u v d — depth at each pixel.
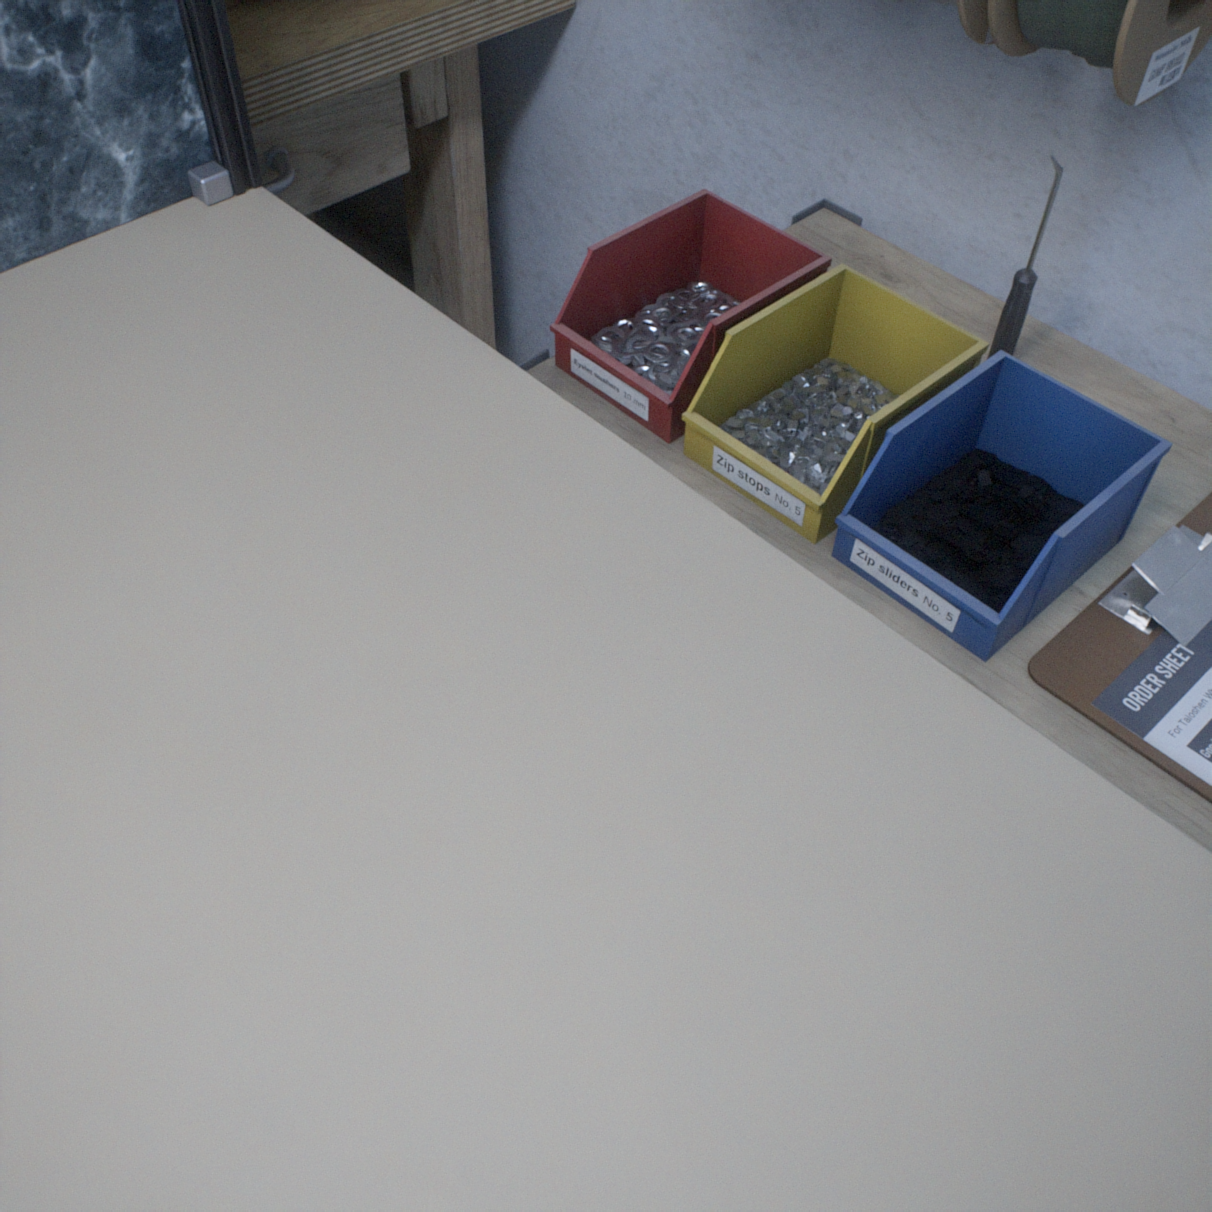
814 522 0.692
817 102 0.924
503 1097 0.409
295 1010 0.427
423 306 0.700
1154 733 0.615
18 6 0.639
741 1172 0.395
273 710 0.511
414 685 0.522
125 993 0.430
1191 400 0.795
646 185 1.113
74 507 0.587
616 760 0.499
